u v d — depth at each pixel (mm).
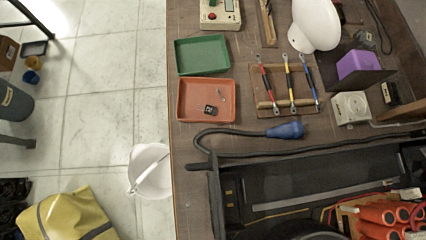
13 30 1392
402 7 551
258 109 467
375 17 598
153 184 1119
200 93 474
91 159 1158
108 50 1381
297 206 408
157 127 1243
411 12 528
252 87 485
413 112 420
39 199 1063
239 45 525
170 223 1088
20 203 1024
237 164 300
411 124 495
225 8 512
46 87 1271
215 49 513
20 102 1100
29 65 1280
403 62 547
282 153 438
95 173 1137
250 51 522
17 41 1366
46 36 1392
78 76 1309
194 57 502
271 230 366
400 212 328
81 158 1154
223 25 509
